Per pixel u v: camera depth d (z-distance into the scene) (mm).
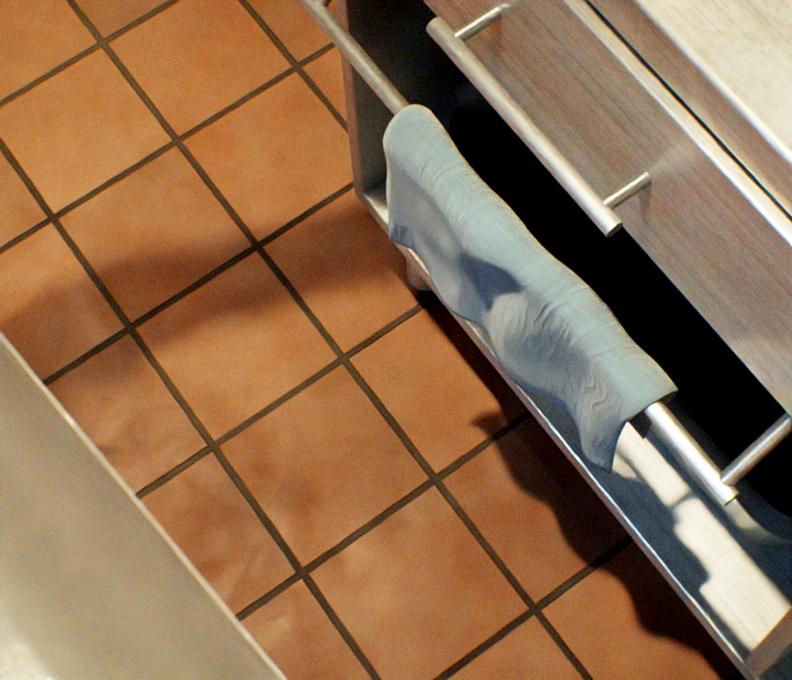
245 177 1570
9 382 138
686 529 1226
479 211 915
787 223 699
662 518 1230
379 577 1395
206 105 1607
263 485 1435
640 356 876
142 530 133
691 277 809
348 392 1470
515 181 1356
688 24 697
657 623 1368
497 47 859
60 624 123
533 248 902
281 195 1560
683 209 771
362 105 1235
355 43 972
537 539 1404
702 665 1352
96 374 1487
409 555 1402
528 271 896
